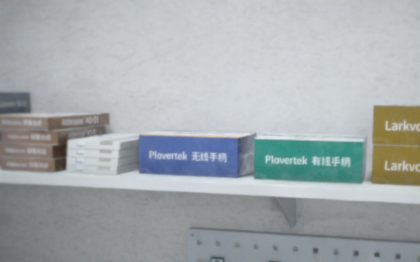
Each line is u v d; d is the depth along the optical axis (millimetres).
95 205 1385
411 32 1191
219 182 1060
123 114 1343
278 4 1241
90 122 1258
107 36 1330
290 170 1081
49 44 1362
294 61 1247
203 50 1286
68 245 1412
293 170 1080
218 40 1277
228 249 1302
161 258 1365
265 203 1297
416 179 1039
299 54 1244
